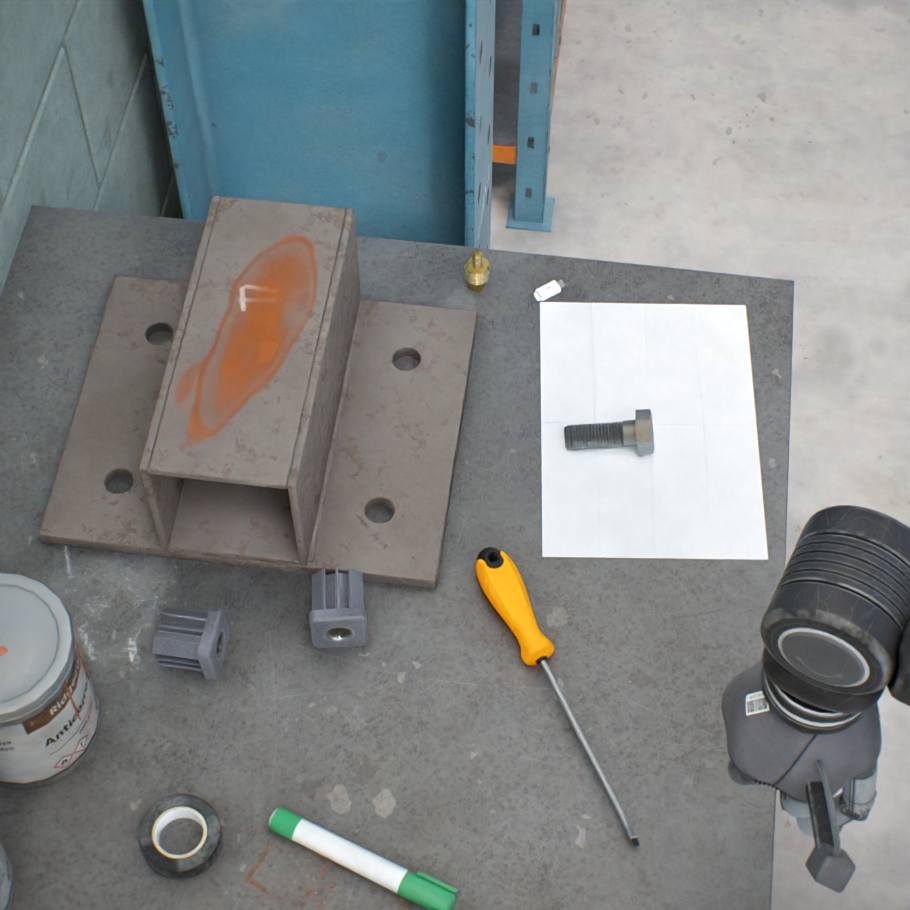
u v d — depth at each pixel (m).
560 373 1.421
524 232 2.476
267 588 1.316
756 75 2.643
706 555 1.331
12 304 1.460
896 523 0.859
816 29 2.698
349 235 1.344
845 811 1.032
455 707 1.264
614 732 1.253
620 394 1.410
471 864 1.201
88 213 1.513
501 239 2.469
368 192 1.934
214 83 1.823
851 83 2.635
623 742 1.249
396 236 1.990
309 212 1.353
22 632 1.156
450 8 1.697
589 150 2.559
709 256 2.453
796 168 2.542
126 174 1.809
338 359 1.357
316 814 1.220
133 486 1.350
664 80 2.636
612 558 1.330
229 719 1.259
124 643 1.291
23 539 1.338
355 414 1.386
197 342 1.287
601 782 1.223
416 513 1.337
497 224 2.484
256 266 1.325
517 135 2.340
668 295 1.465
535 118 2.308
